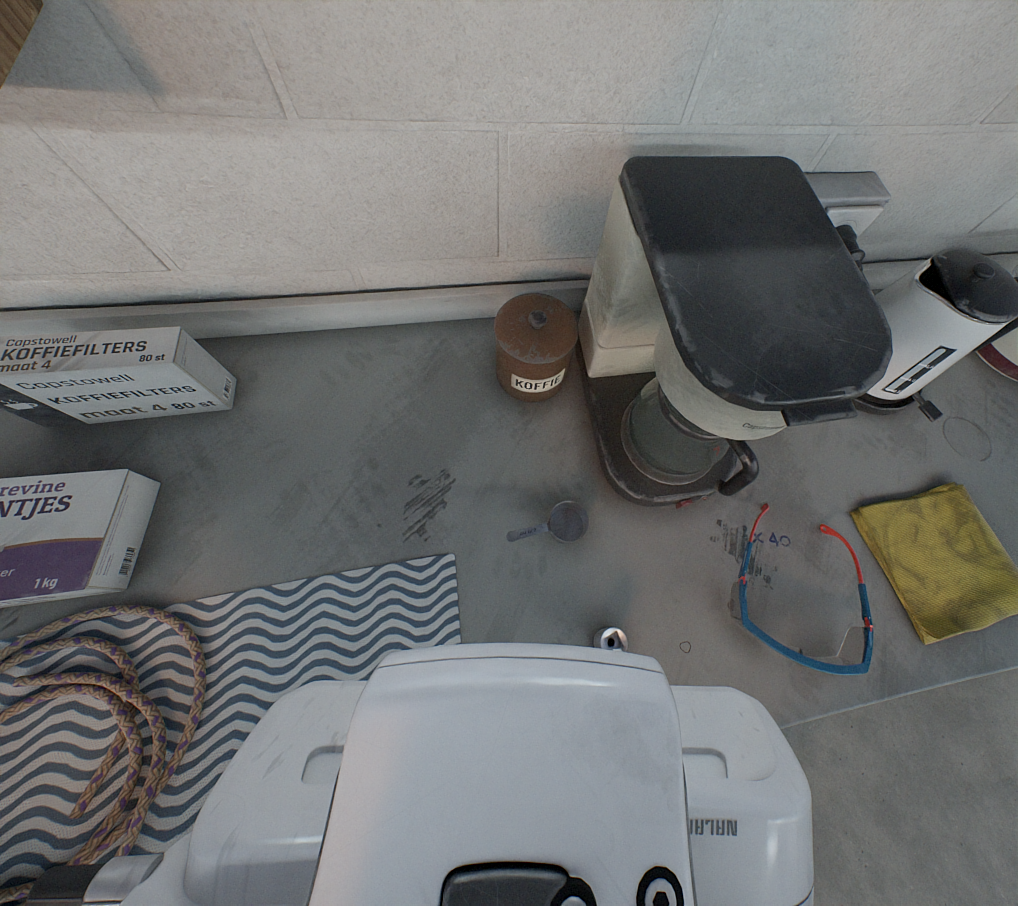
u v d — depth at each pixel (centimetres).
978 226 81.4
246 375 63.7
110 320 59.2
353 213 54.8
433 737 8.7
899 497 69.0
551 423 66.7
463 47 41.6
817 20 45.4
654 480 60.7
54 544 47.6
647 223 40.7
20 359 48.5
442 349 69.8
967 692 142.9
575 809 8.5
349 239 58.1
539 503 61.3
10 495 49.1
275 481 58.0
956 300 58.6
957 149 64.3
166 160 45.7
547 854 8.3
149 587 51.4
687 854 8.5
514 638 53.8
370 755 8.6
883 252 83.0
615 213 47.3
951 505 68.1
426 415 64.7
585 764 8.7
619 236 46.8
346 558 55.2
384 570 55.0
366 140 47.4
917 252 85.1
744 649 56.6
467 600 54.9
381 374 66.5
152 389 54.2
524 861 8.2
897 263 83.9
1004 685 145.4
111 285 57.8
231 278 60.0
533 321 57.7
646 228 40.5
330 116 44.8
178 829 43.7
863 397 74.0
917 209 74.0
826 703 55.3
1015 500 71.6
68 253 53.0
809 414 34.9
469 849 8.2
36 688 46.8
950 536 66.4
